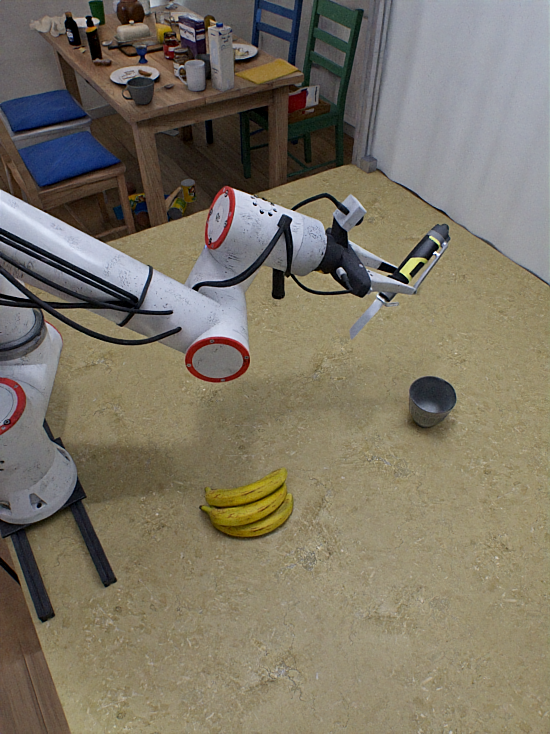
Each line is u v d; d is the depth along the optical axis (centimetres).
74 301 58.2
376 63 148.1
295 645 77.3
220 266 69.0
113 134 353.6
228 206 64.5
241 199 64.5
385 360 114.7
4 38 311.4
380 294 82.7
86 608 80.3
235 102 229.4
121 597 81.5
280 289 125.3
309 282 131.7
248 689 73.4
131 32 252.6
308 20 344.3
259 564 85.2
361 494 93.6
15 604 154.7
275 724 70.7
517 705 72.2
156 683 73.7
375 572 84.5
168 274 133.2
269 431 102.2
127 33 252.0
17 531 86.0
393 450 99.7
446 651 76.8
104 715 71.0
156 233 144.8
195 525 89.5
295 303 126.5
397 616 80.1
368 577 84.0
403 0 134.5
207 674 74.6
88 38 229.4
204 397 107.5
